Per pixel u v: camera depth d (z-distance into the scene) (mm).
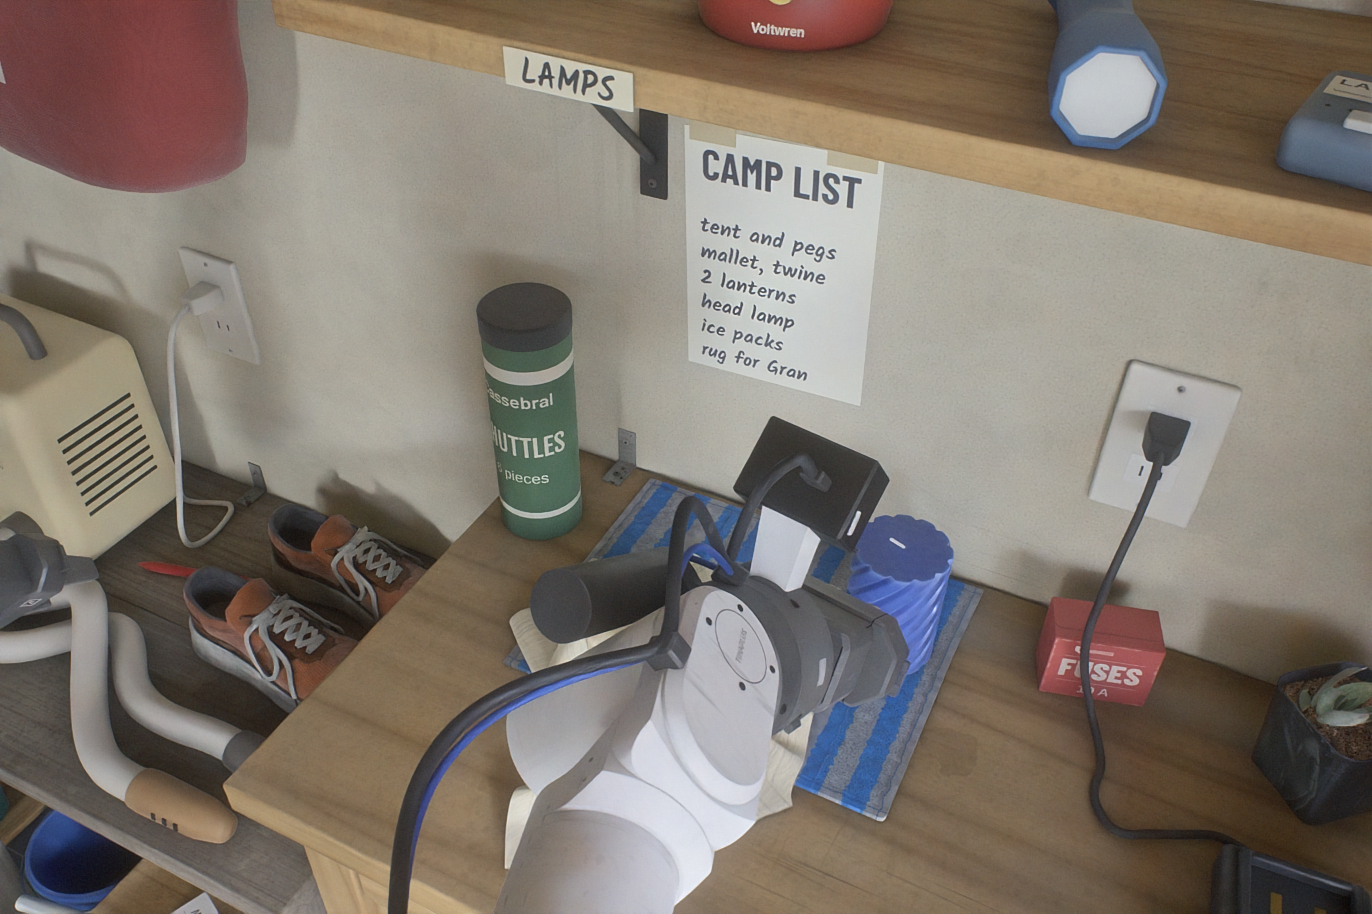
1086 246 729
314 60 929
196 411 1313
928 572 788
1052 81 467
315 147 985
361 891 845
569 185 886
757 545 607
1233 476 776
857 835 749
